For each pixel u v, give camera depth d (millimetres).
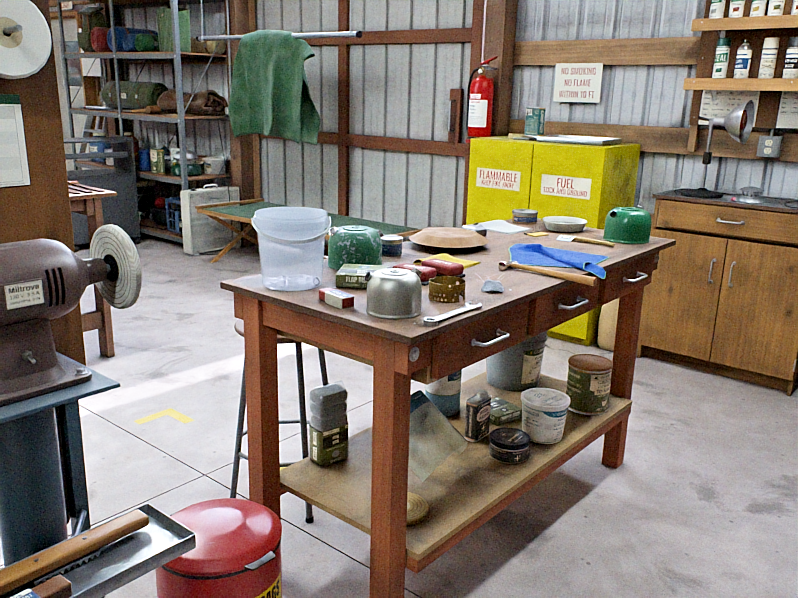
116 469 2782
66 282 1178
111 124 7580
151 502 2570
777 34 3664
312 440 2229
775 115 3737
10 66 1281
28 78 1341
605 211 4064
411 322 1649
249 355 1995
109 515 2490
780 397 3606
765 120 3770
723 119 3668
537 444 2404
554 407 2354
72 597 1134
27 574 1175
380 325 1622
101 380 1238
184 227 6180
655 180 4273
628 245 2540
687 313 3844
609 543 2404
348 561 2277
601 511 2584
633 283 2486
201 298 4998
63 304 1189
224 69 6543
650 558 2334
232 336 4265
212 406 3338
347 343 1756
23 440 1195
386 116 5587
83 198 3593
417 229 5337
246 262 6034
